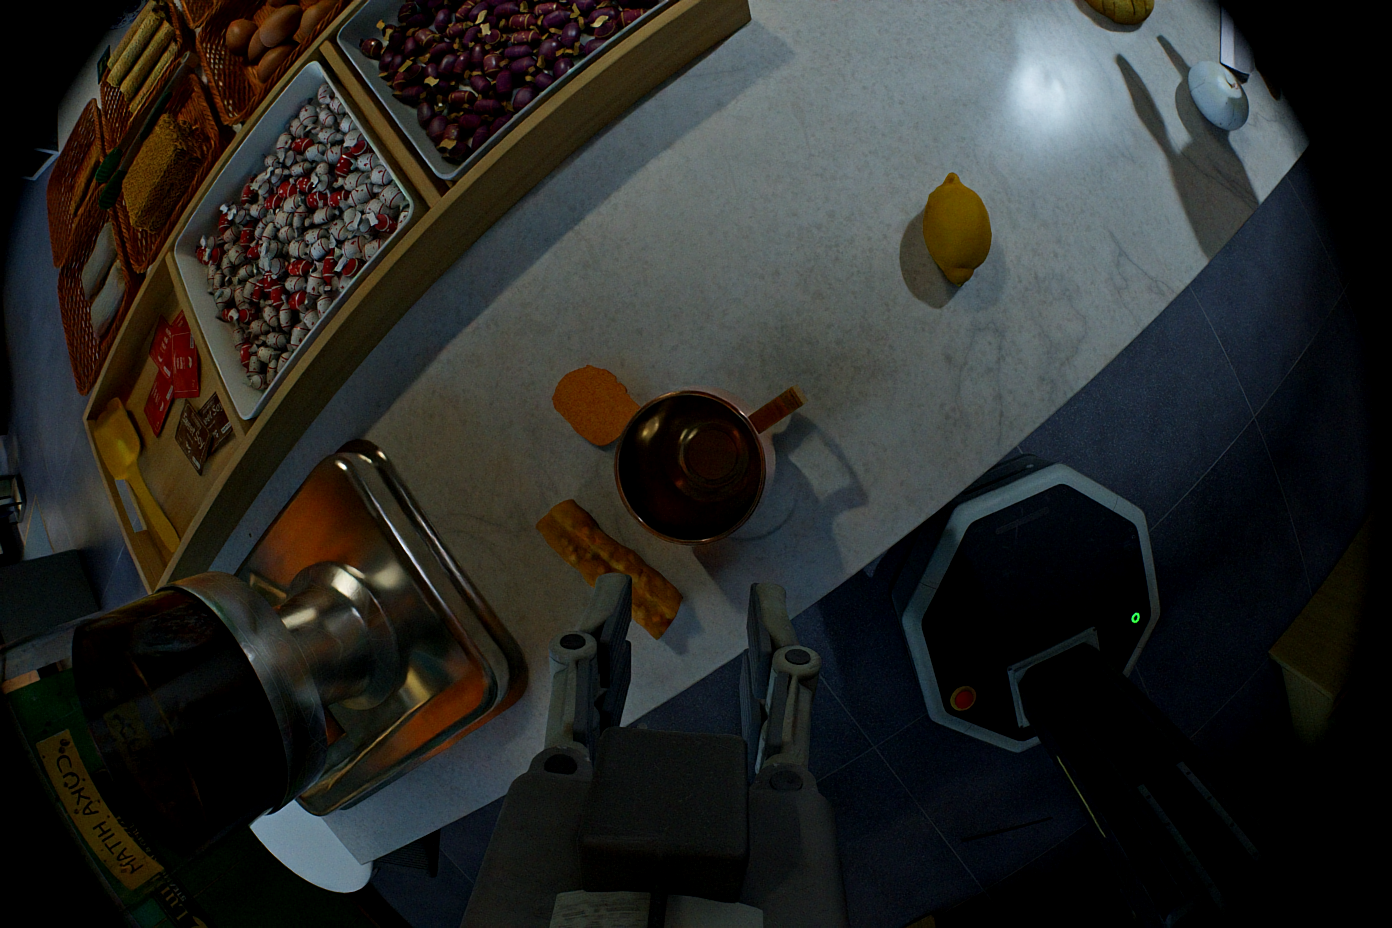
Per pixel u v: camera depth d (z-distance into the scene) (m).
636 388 0.468
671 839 0.104
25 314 1.899
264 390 0.504
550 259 0.471
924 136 0.407
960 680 0.986
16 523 1.998
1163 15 0.334
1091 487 0.913
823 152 0.423
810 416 0.447
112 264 0.588
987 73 0.388
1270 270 0.969
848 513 0.448
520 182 0.447
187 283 0.477
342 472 0.477
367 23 0.430
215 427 0.519
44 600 1.564
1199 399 1.063
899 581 1.132
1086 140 0.378
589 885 0.107
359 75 0.440
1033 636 0.953
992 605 0.964
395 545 0.475
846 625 1.274
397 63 0.434
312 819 0.756
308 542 0.491
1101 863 1.151
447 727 0.483
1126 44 0.352
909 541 1.233
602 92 0.405
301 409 0.494
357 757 0.510
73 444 1.804
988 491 0.977
